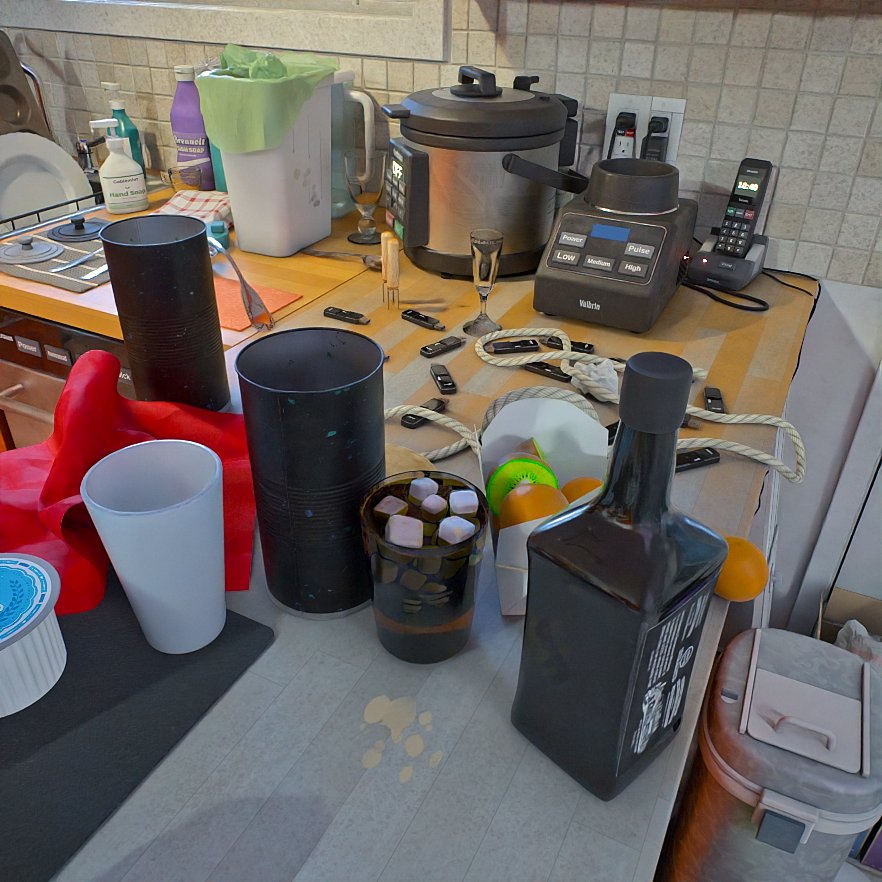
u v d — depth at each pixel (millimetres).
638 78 1230
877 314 1238
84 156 1717
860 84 1100
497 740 509
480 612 607
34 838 445
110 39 1666
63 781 476
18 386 1343
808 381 1337
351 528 560
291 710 526
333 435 512
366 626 592
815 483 1418
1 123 1586
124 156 1448
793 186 1200
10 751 493
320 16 1415
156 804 467
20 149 1502
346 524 556
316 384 598
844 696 1056
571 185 1151
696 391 920
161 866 436
